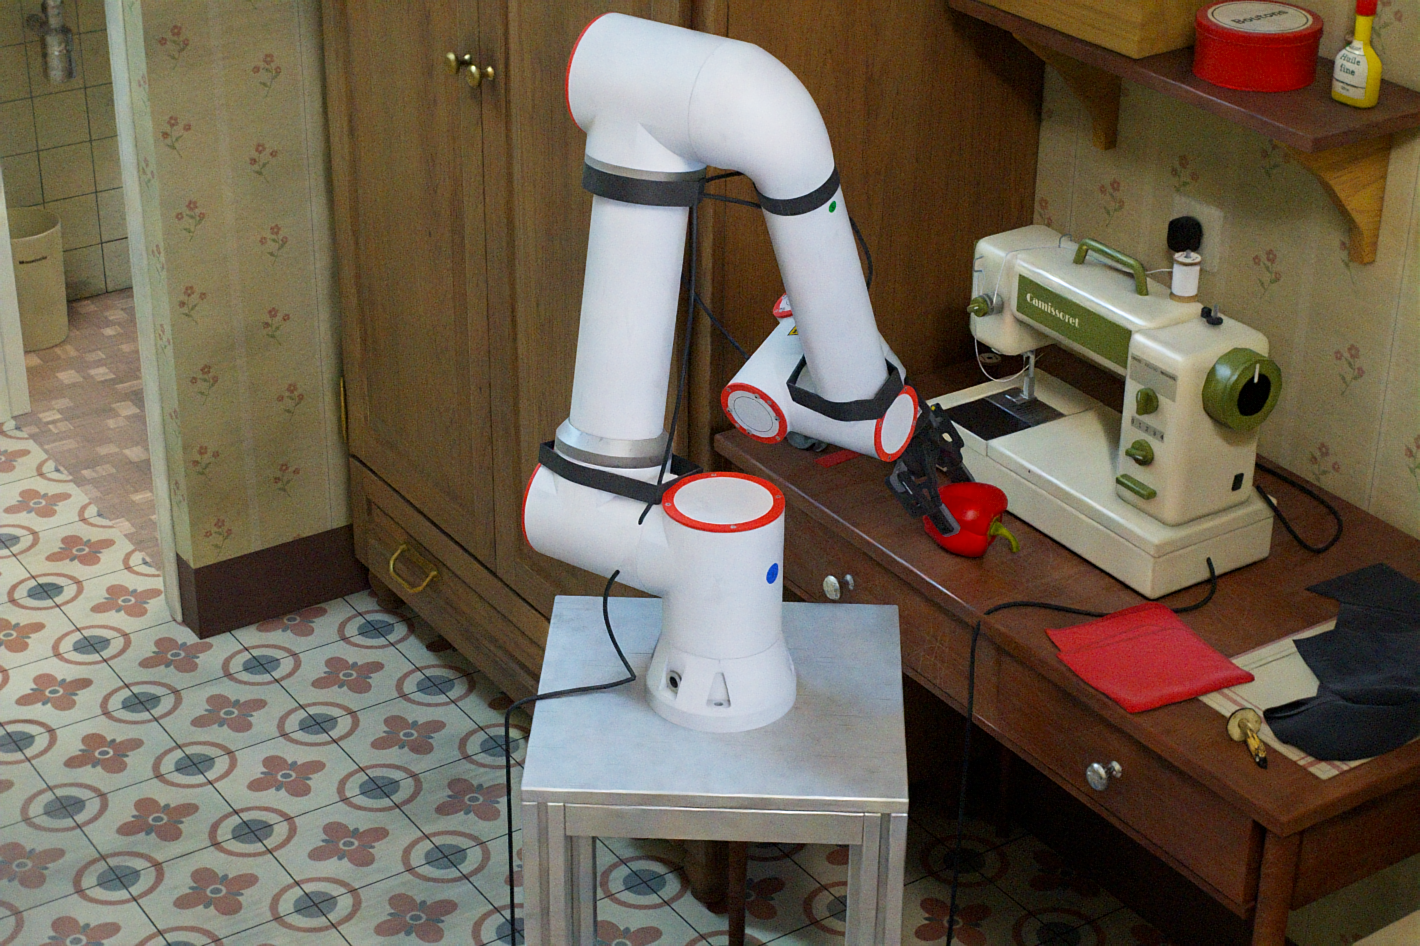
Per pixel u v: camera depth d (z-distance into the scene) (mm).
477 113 3351
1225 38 2658
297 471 4038
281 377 3953
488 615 3724
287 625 4102
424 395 3716
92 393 4854
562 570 3482
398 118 3558
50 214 5030
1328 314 2870
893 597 2829
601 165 2364
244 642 4055
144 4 3586
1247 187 2927
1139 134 3059
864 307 2461
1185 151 2999
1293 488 2935
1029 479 2816
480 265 3455
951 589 2723
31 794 3678
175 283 3786
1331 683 2533
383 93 3578
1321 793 2391
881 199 3103
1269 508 2742
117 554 4303
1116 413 2928
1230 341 2632
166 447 3963
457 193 3470
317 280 3921
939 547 2805
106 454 4630
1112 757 2566
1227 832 2444
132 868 3523
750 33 2893
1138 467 2695
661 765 2397
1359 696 2481
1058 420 2910
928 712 3521
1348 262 2824
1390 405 2825
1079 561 2780
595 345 2424
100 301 5239
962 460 2798
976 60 3101
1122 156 3094
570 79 2363
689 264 3034
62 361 4980
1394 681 2533
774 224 2369
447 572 3817
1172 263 3067
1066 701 2608
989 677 2717
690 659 2438
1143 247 3103
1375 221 2763
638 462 2444
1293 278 2902
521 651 3656
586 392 2442
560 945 2444
